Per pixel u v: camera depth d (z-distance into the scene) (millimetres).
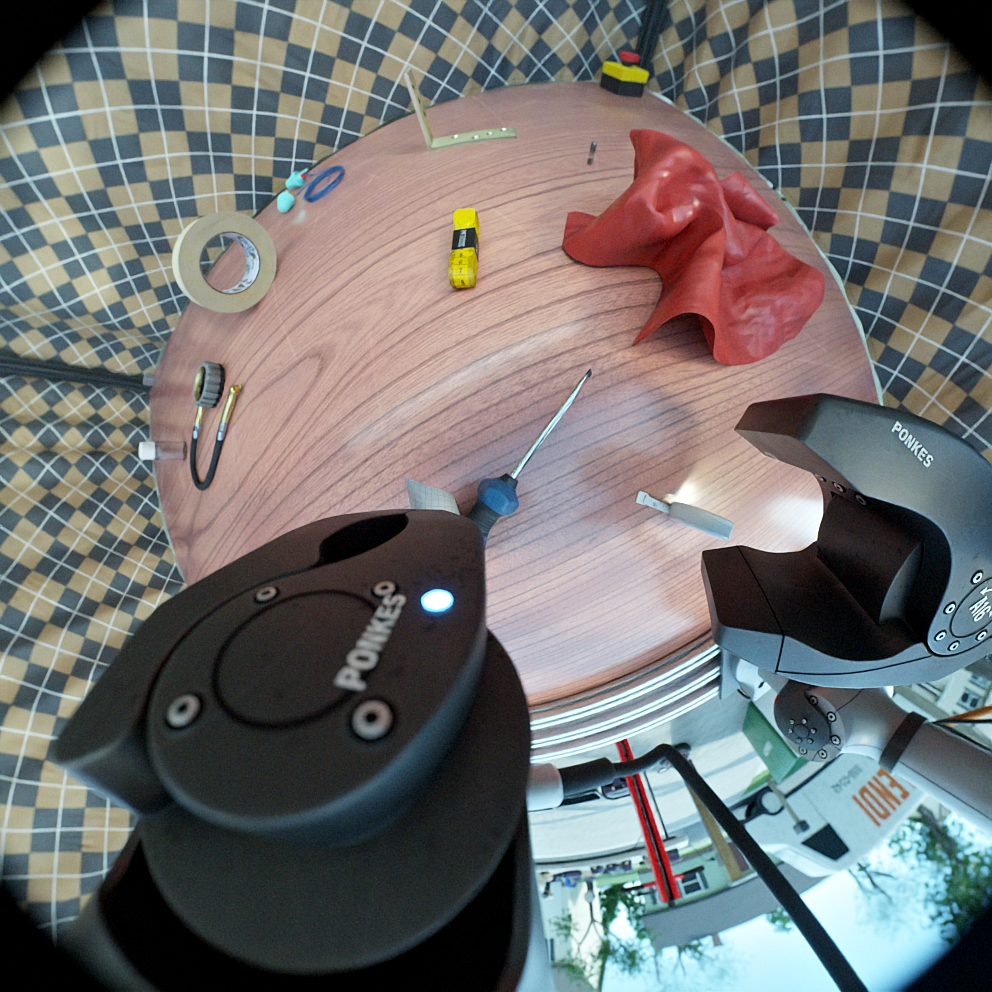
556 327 159
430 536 59
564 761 1141
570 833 1480
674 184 61
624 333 155
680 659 171
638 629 184
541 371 165
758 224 76
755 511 162
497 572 187
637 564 177
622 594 181
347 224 153
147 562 190
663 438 163
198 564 242
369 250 158
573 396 149
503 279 156
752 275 116
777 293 99
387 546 51
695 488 166
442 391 173
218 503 213
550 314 158
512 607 190
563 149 119
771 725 696
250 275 141
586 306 155
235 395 182
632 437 166
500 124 112
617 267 146
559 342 161
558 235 145
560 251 148
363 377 176
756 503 161
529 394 168
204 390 163
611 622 185
